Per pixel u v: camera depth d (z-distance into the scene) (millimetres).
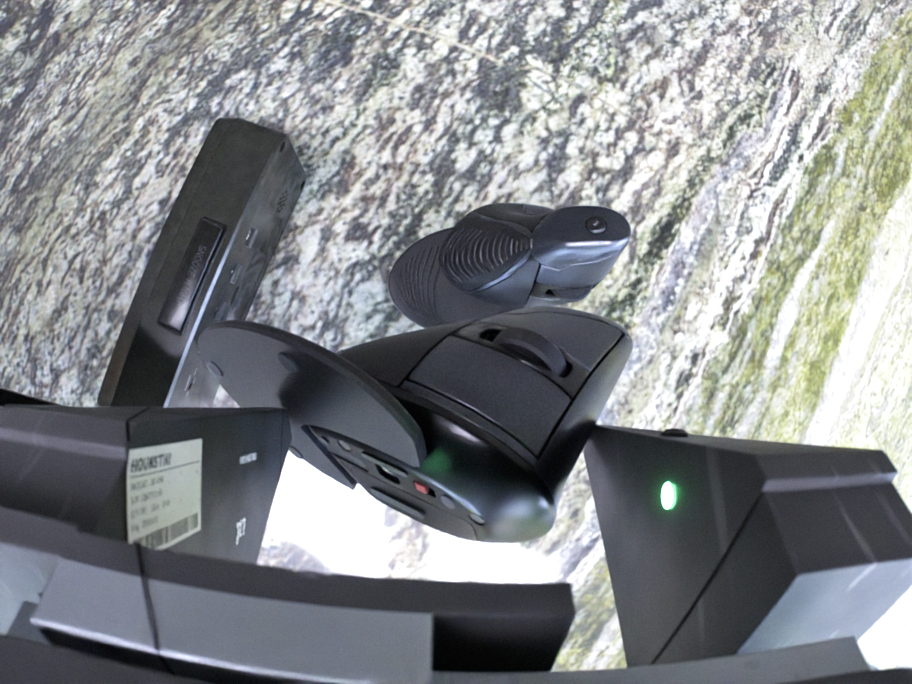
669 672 53
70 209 311
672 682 52
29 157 310
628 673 53
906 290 346
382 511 312
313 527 309
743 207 339
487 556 314
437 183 327
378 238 322
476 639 56
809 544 64
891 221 349
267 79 324
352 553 309
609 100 338
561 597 55
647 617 106
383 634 51
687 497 96
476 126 331
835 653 53
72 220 310
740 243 337
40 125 312
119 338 244
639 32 343
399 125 328
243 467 121
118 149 315
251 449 127
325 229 321
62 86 315
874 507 69
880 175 351
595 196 332
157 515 77
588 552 318
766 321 335
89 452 69
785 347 335
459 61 333
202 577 53
